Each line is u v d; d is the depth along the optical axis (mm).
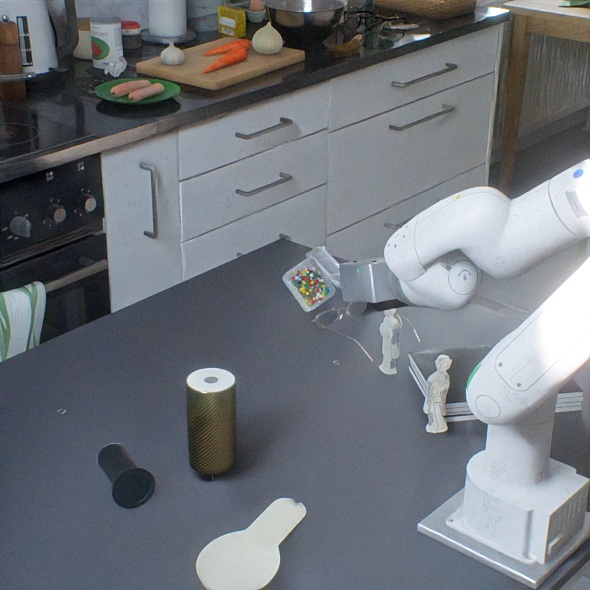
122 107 2601
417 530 1571
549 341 1286
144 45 3097
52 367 1954
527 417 1458
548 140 5281
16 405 1846
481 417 1380
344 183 3155
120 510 1603
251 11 3324
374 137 3200
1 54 2591
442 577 1486
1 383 1906
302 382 1918
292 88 2836
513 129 4530
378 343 2043
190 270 2774
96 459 1713
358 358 1994
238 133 2750
